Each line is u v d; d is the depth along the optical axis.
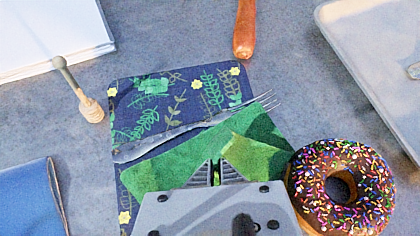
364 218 0.293
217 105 0.391
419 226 0.336
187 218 0.180
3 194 0.322
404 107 0.392
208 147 0.280
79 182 0.351
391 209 0.304
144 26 0.442
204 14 0.452
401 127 0.381
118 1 0.460
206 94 0.397
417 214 0.341
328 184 0.353
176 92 0.398
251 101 0.388
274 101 0.395
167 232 0.171
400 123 0.383
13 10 0.428
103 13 0.450
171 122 0.381
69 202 0.342
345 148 0.322
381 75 0.411
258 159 0.326
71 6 0.432
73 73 0.409
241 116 0.377
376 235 0.306
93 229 0.331
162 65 0.415
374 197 0.303
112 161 0.361
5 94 0.395
